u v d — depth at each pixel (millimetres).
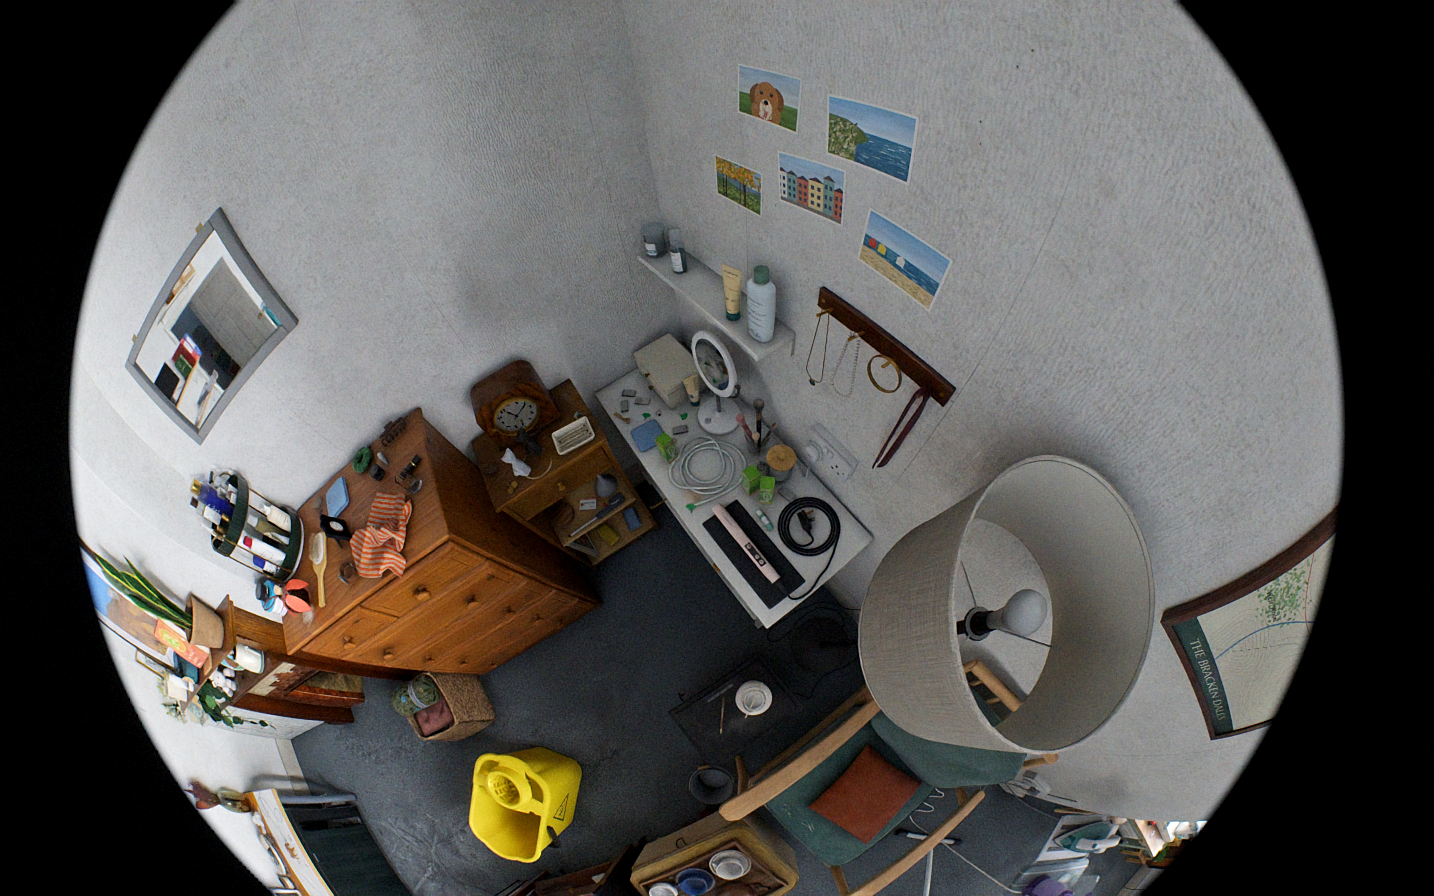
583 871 841
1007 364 424
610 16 518
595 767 1268
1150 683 262
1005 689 669
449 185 630
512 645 1409
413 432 888
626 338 1310
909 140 353
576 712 1417
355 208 510
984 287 396
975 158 299
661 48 549
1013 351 405
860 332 631
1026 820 753
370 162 467
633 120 770
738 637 1575
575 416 1149
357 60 279
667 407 1322
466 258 781
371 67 314
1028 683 631
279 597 531
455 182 634
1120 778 280
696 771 1157
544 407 1093
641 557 1809
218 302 334
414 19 290
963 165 318
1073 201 229
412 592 773
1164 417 226
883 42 273
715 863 738
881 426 757
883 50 282
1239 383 112
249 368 475
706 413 1270
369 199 521
